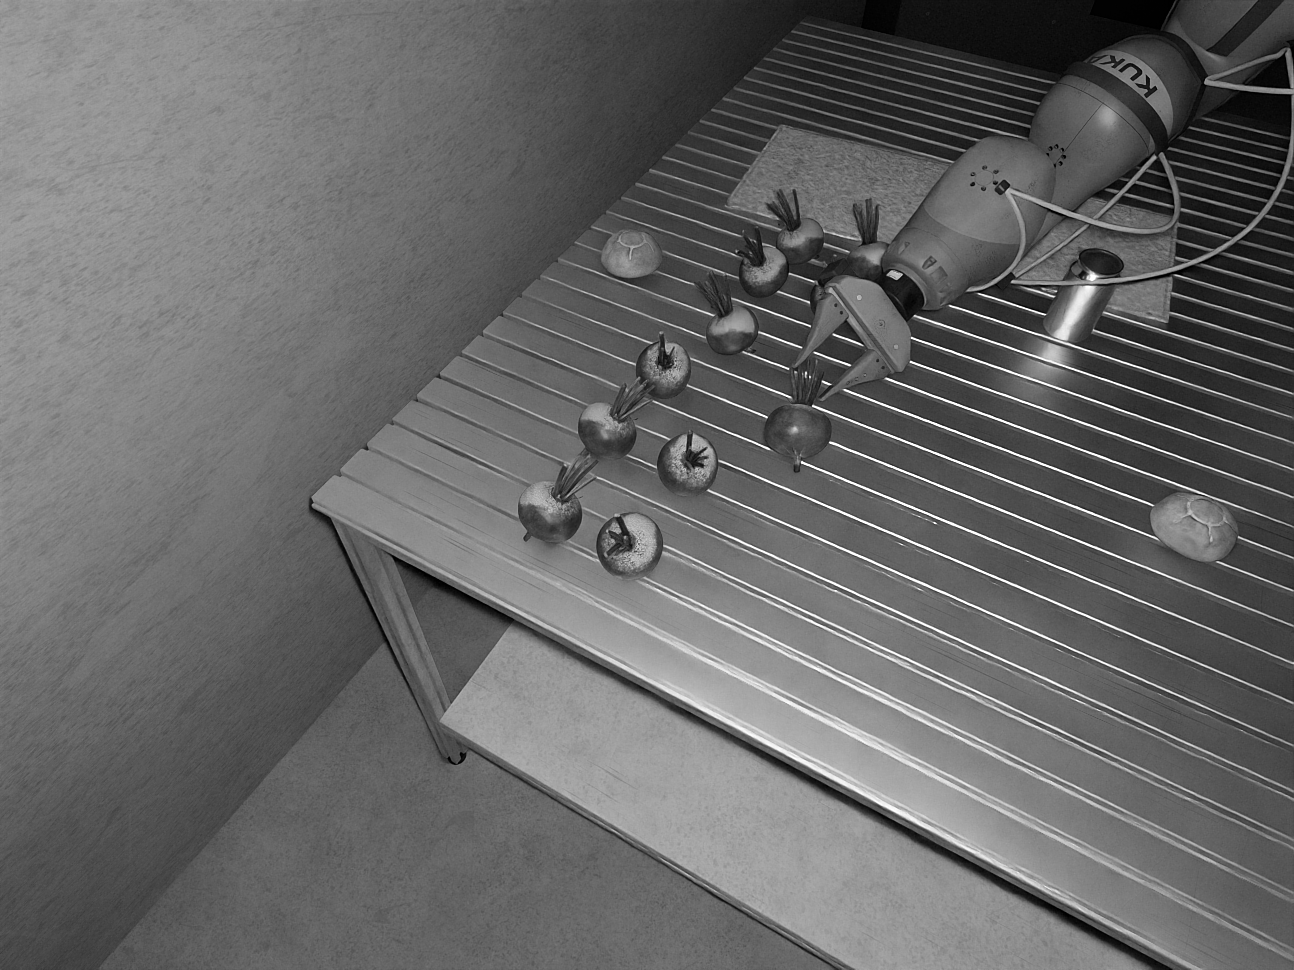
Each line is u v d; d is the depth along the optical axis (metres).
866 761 0.814
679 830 1.372
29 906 1.245
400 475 1.031
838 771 0.807
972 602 0.928
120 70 0.881
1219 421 1.115
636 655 0.881
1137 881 0.751
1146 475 1.051
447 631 1.852
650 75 1.852
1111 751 0.824
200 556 1.257
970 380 1.150
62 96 0.843
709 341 1.153
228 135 1.018
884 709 0.848
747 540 0.976
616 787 1.414
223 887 1.521
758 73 1.706
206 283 1.075
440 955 1.457
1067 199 1.013
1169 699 0.872
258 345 1.190
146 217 0.970
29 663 1.075
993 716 0.845
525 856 1.560
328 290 1.265
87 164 0.890
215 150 1.011
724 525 0.990
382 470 1.035
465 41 1.307
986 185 0.928
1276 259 1.332
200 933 1.474
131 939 1.468
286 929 1.480
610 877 1.539
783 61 1.740
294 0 1.023
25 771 1.139
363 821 1.596
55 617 1.081
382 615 1.218
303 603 1.524
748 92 1.660
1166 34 0.953
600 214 1.907
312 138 1.128
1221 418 1.112
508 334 1.197
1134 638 0.907
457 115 1.358
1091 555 0.970
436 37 1.250
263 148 1.068
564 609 0.915
